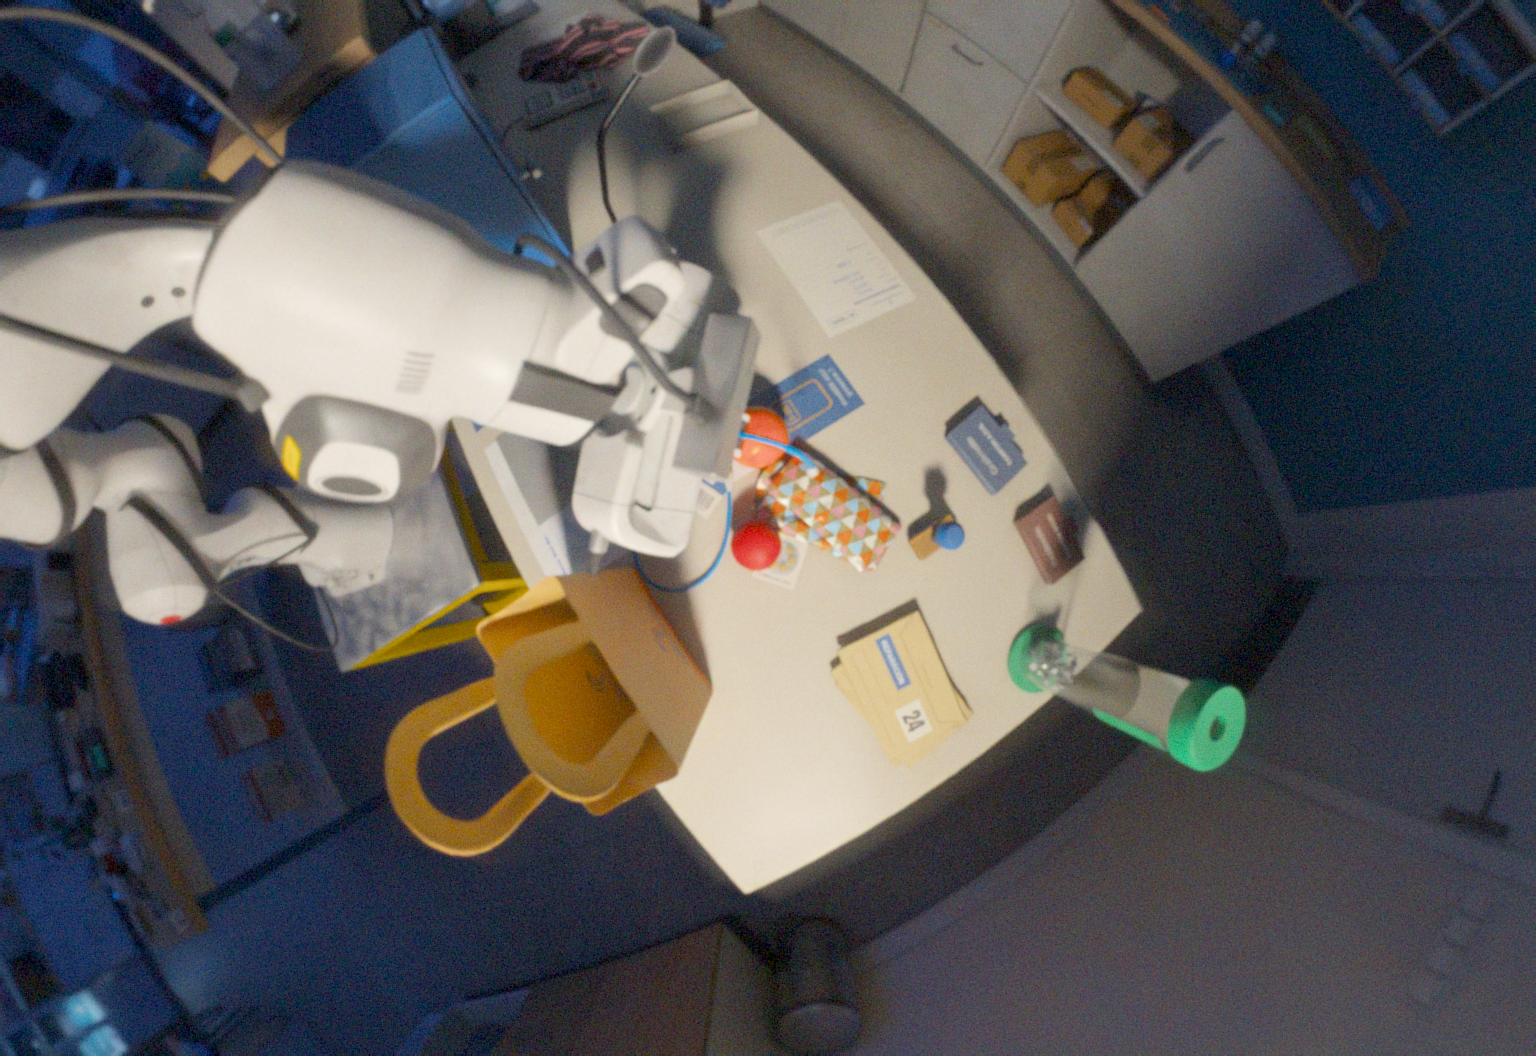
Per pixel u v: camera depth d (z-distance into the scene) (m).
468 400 0.158
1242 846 0.618
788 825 0.460
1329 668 0.795
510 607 0.301
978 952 0.855
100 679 0.357
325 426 0.125
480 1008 0.904
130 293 0.080
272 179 0.072
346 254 0.092
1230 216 0.688
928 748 0.469
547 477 0.505
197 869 0.382
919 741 0.459
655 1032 0.655
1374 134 0.379
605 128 0.296
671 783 0.464
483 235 0.404
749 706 0.478
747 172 0.564
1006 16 0.792
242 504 0.321
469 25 0.565
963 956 0.868
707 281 0.259
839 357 0.528
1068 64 0.858
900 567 0.499
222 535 0.279
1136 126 0.792
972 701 0.480
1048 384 1.320
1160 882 0.707
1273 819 0.605
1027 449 0.518
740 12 1.570
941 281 1.357
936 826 1.146
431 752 1.144
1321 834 0.473
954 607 0.494
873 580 0.497
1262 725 0.870
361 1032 0.894
